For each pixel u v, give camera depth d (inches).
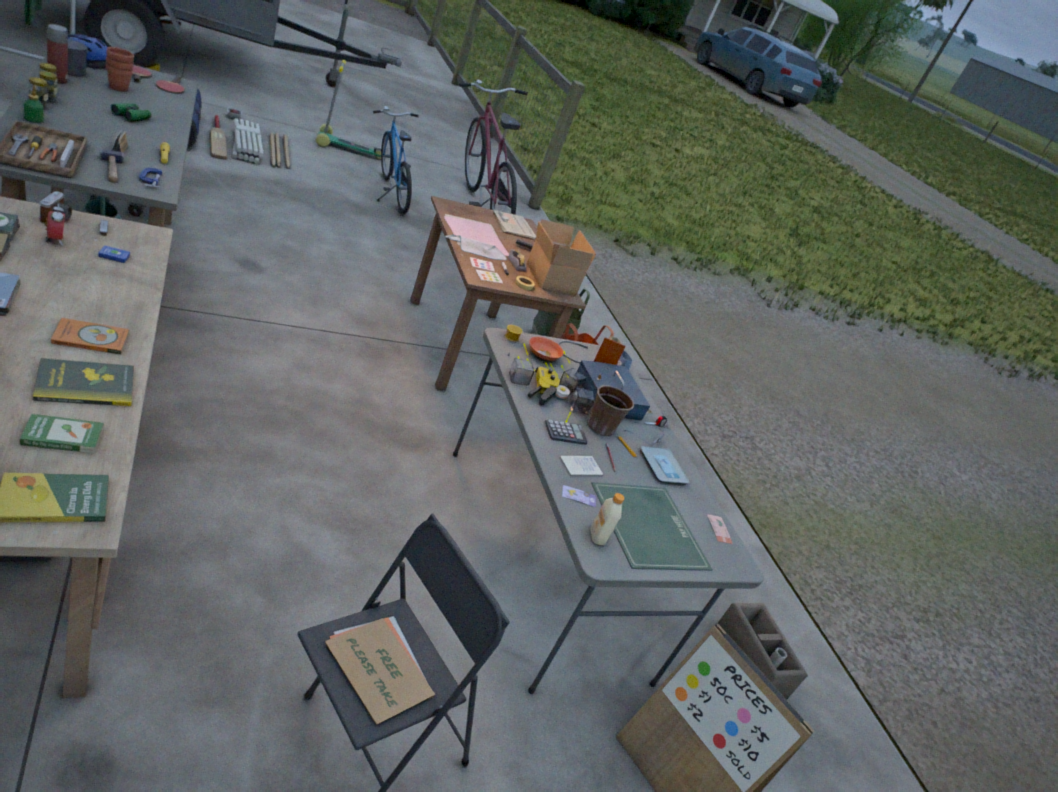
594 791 106.05
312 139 267.75
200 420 136.89
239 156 231.45
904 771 129.36
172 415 135.42
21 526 73.50
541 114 422.33
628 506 111.40
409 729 103.68
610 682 122.27
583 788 105.82
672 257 301.16
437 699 88.41
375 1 513.92
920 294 395.35
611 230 298.37
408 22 496.59
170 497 120.78
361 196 242.97
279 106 282.73
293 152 252.14
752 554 163.49
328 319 178.48
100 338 97.99
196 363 149.06
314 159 253.74
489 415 170.32
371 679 86.93
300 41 365.48
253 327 165.35
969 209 734.22
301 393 153.09
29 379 89.04
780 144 635.75
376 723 82.95
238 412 142.09
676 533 110.28
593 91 532.24
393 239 225.88
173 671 98.61
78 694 91.82
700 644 106.81
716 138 557.68
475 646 83.84
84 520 76.22
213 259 181.69
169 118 162.99
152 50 257.17
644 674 126.11
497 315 210.47
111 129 148.93
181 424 134.43
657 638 133.71
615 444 123.84
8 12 261.64
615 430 127.29
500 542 139.03
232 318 165.27
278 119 271.60
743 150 551.90
